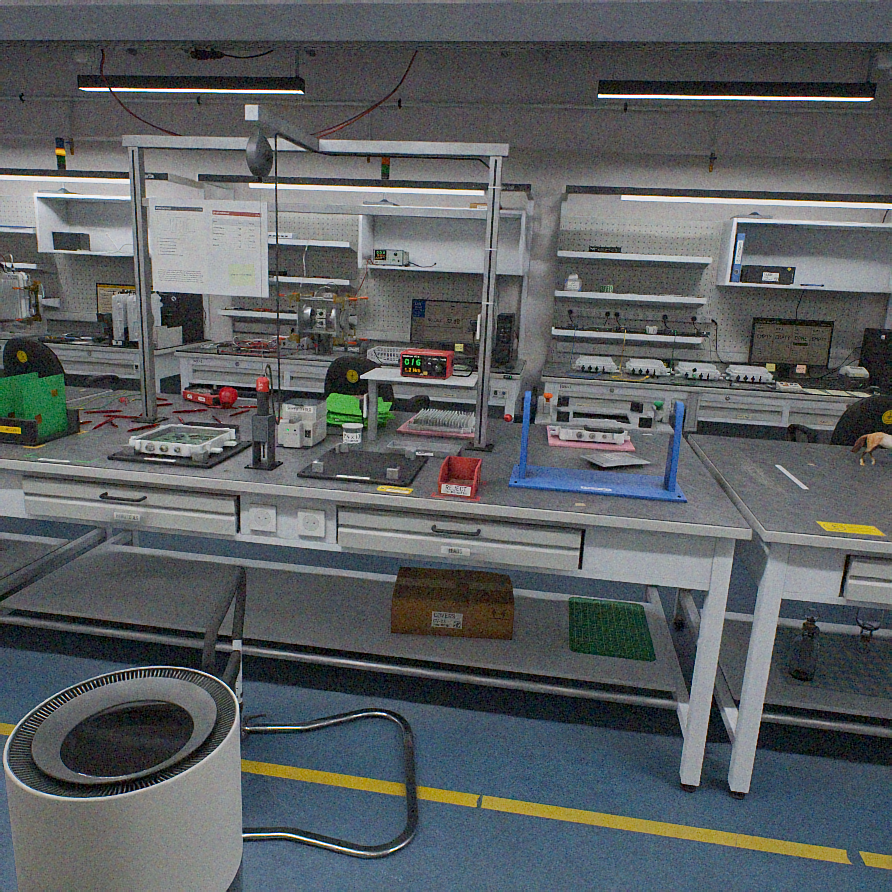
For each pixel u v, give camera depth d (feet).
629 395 14.889
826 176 15.907
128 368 16.509
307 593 9.372
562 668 7.871
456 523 6.630
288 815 6.408
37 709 2.690
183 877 2.463
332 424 9.336
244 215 8.294
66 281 19.078
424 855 6.042
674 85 12.493
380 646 8.146
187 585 9.435
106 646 9.030
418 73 16.279
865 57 14.865
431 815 6.489
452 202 17.274
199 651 9.019
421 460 7.699
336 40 9.028
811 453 9.085
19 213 18.850
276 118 6.794
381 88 16.474
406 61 16.261
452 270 16.412
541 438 9.194
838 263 16.140
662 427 6.710
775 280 15.620
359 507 7.322
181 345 17.318
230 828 2.656
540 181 16.857
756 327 15.882
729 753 7.548
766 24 7.763
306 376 15.856
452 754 7.323
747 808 6.766
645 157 16.390
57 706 2.754
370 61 16.380
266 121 6.580
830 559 6.226
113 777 2.420
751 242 16.321
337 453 7.820
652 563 6.482
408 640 8.308
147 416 9.054
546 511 6.407
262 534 7.029
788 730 7.989
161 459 7.253
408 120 16.540
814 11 7.335
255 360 15.910
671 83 12.493
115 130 17.656
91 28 9.022
